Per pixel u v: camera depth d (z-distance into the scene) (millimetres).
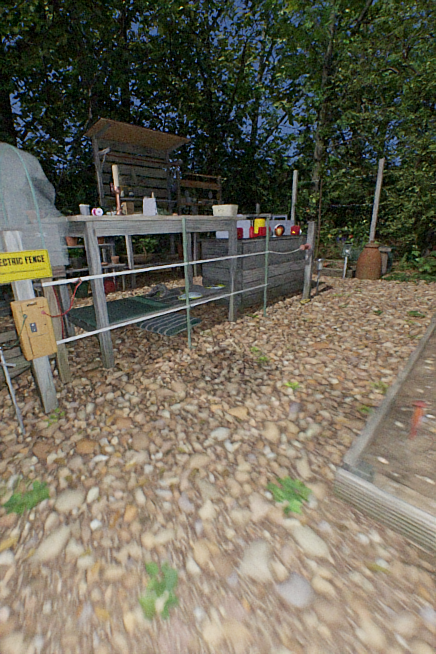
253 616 547
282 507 771
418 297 2808
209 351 1736
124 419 1112
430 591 576
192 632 525
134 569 629
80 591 590
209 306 2584
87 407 1194
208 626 524
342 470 729
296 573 613
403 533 660
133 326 2174
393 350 1684
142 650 502
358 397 1247
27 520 745
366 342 1811
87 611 544
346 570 623
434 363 1341
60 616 551
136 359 1625
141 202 3843
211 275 2478
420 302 2719
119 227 1403
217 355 1660
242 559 652
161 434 1039
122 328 2167
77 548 661
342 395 1245
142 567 637
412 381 1184
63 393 1308
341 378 1394
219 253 2356
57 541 677
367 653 482
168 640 515
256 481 858
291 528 713
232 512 744
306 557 653
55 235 1193
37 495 785
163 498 799
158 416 1138
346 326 2109
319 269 2869
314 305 2634
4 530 718
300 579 597
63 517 746
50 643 511
